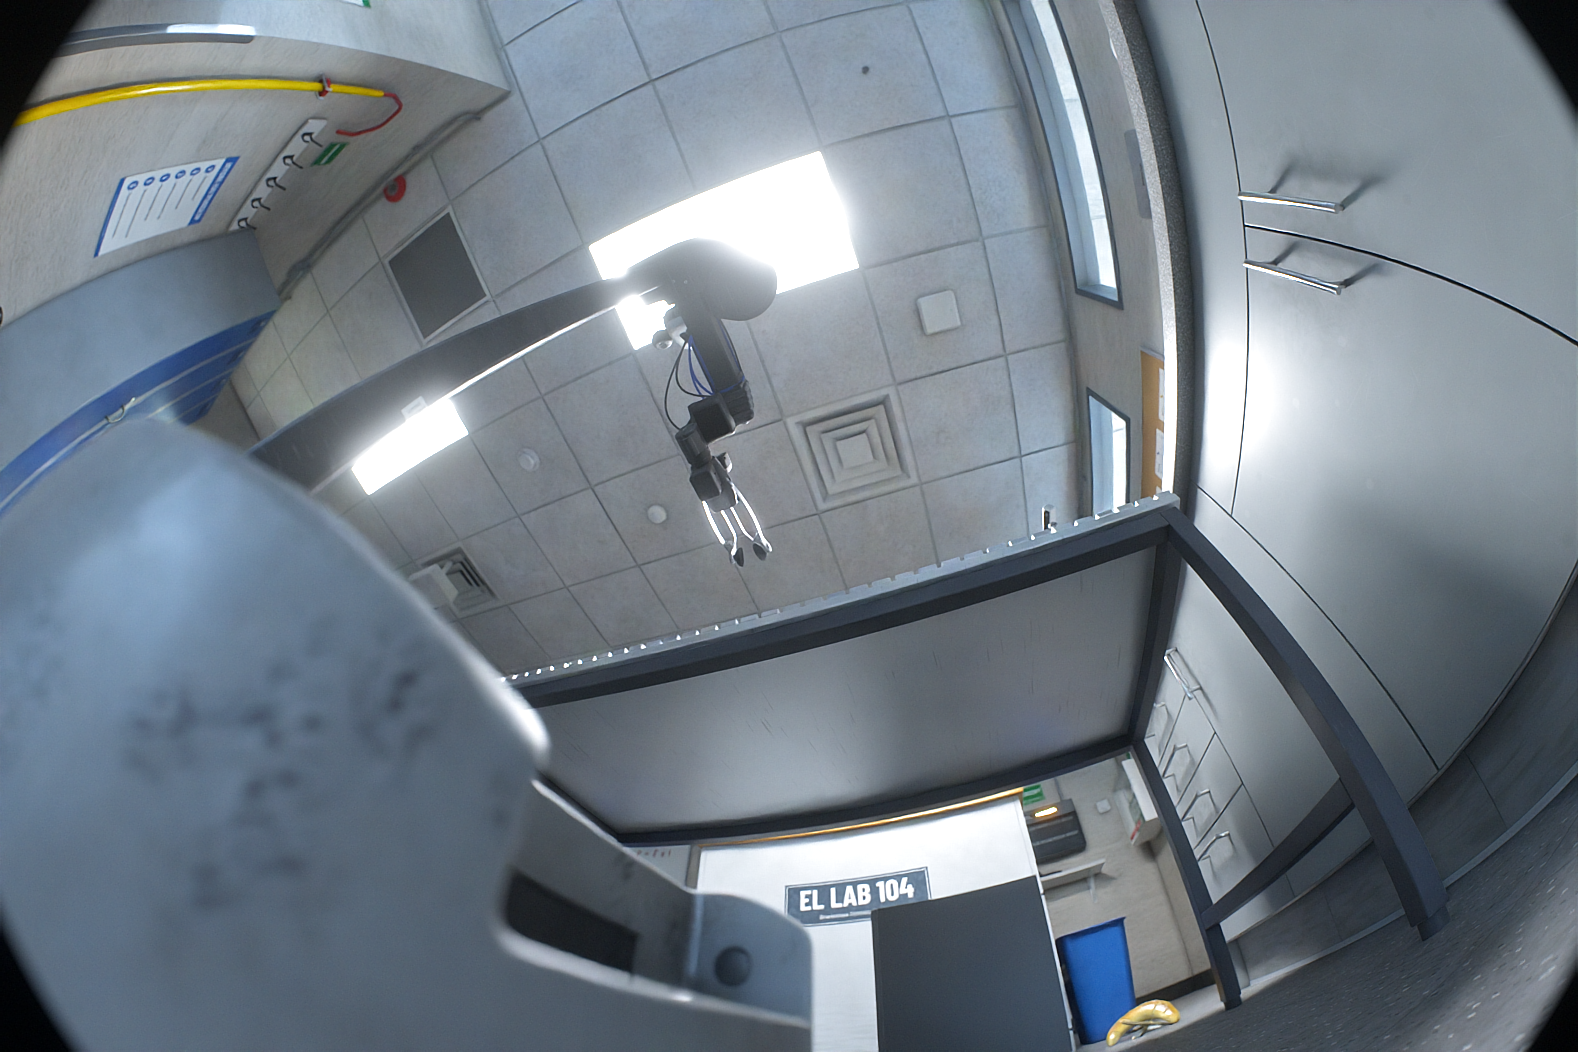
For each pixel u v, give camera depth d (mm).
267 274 1258
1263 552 634
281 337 2164
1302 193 319
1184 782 1025
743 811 1179
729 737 987
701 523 3011
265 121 670
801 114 1790
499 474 2817
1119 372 1939
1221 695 827
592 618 3468
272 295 1301
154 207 492
